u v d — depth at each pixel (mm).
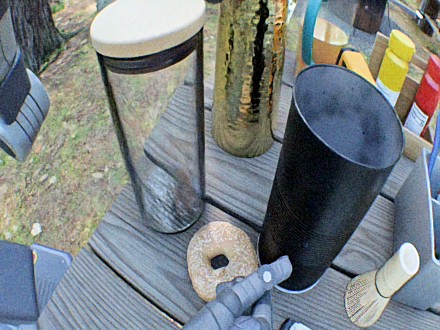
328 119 248
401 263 198
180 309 283
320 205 184
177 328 270
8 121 229
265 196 376
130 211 354
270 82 339
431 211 235
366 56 2247
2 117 218
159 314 278
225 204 368
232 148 408
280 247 252
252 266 291
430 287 224
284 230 235
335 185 166
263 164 409
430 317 250
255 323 162
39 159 1375
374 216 356
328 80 220
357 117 227
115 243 325
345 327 266
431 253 206
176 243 331
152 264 313
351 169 151
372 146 218
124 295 287
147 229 340
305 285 280
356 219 188
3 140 239
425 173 271
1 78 190
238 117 370
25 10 1646
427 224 237
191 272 294
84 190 1267
